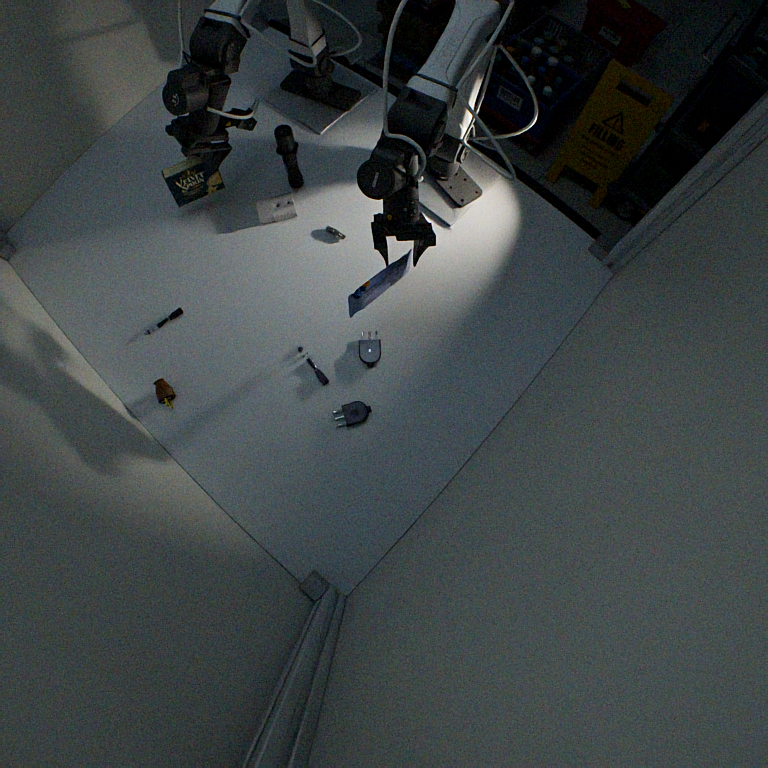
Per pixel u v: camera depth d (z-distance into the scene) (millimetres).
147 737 249
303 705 380
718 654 105
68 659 255
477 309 883
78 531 394
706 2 2192
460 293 889
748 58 918
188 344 874
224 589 546
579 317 880
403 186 608
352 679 383
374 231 698
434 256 902
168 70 980
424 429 844
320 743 309
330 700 381
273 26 1033
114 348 875
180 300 890
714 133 1220
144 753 235
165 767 237
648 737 103
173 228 920
